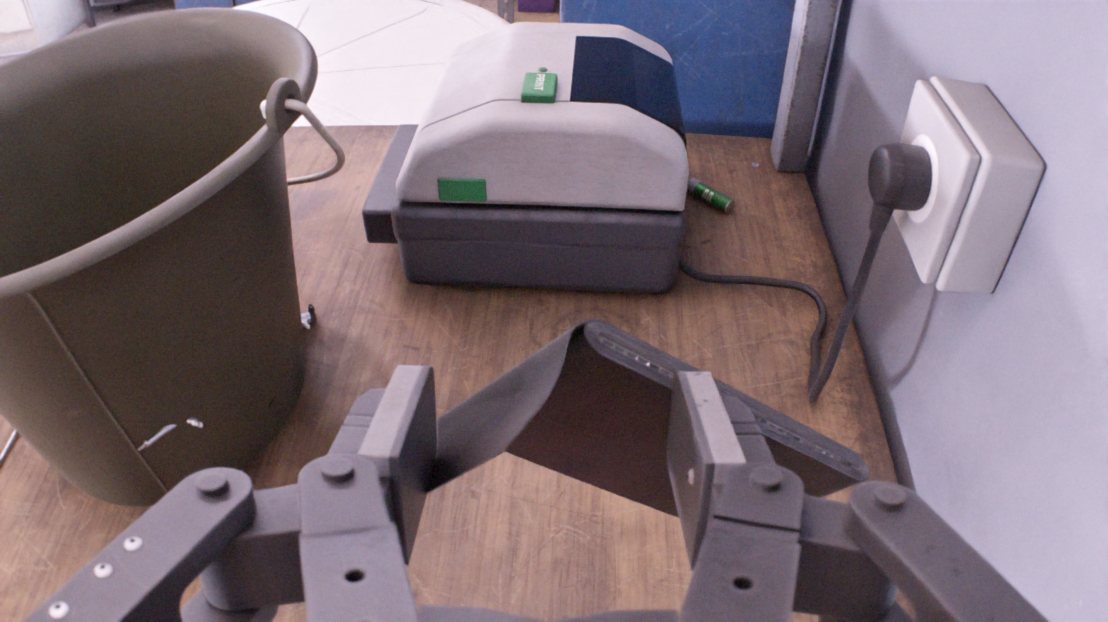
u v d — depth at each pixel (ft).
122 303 1.096
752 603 0.264
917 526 0.331
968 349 1.386
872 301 1.948
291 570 0.353
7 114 1.474
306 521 0.327
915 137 1.310
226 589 0.344
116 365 1.168
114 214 1.791
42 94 1.526
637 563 1.471
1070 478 0.992
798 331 1.943
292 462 1.627
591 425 0.563
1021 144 1.126
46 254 1.674
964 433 1.380
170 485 1.466
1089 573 0.904
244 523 0.340
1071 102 1.001
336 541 0.290
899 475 1.695
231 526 0.330
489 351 1.880
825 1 2.053
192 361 1.289
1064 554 0.979
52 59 1.521
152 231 0.983
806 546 0.351
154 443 1.351
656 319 1.968
